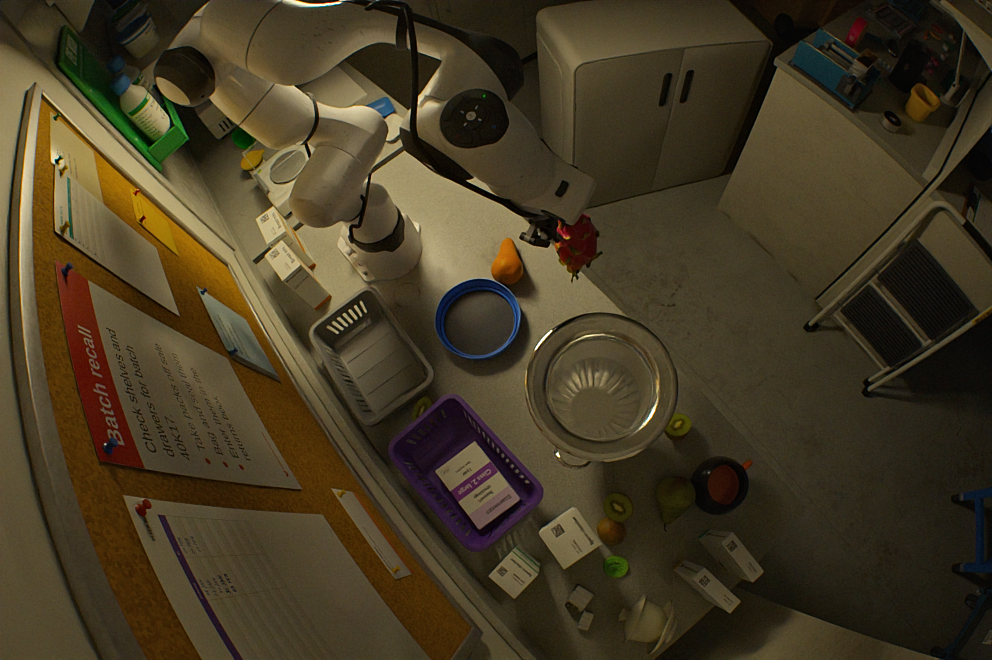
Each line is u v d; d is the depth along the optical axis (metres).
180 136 0.806
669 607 0.765
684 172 2.057
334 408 0.908
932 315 1.232
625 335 0.723
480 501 0.876
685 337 1.909
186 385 0.418
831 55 1.106
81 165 0.440
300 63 0.472
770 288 1.935
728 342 1.879
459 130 0.447
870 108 1.145
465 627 0.607
